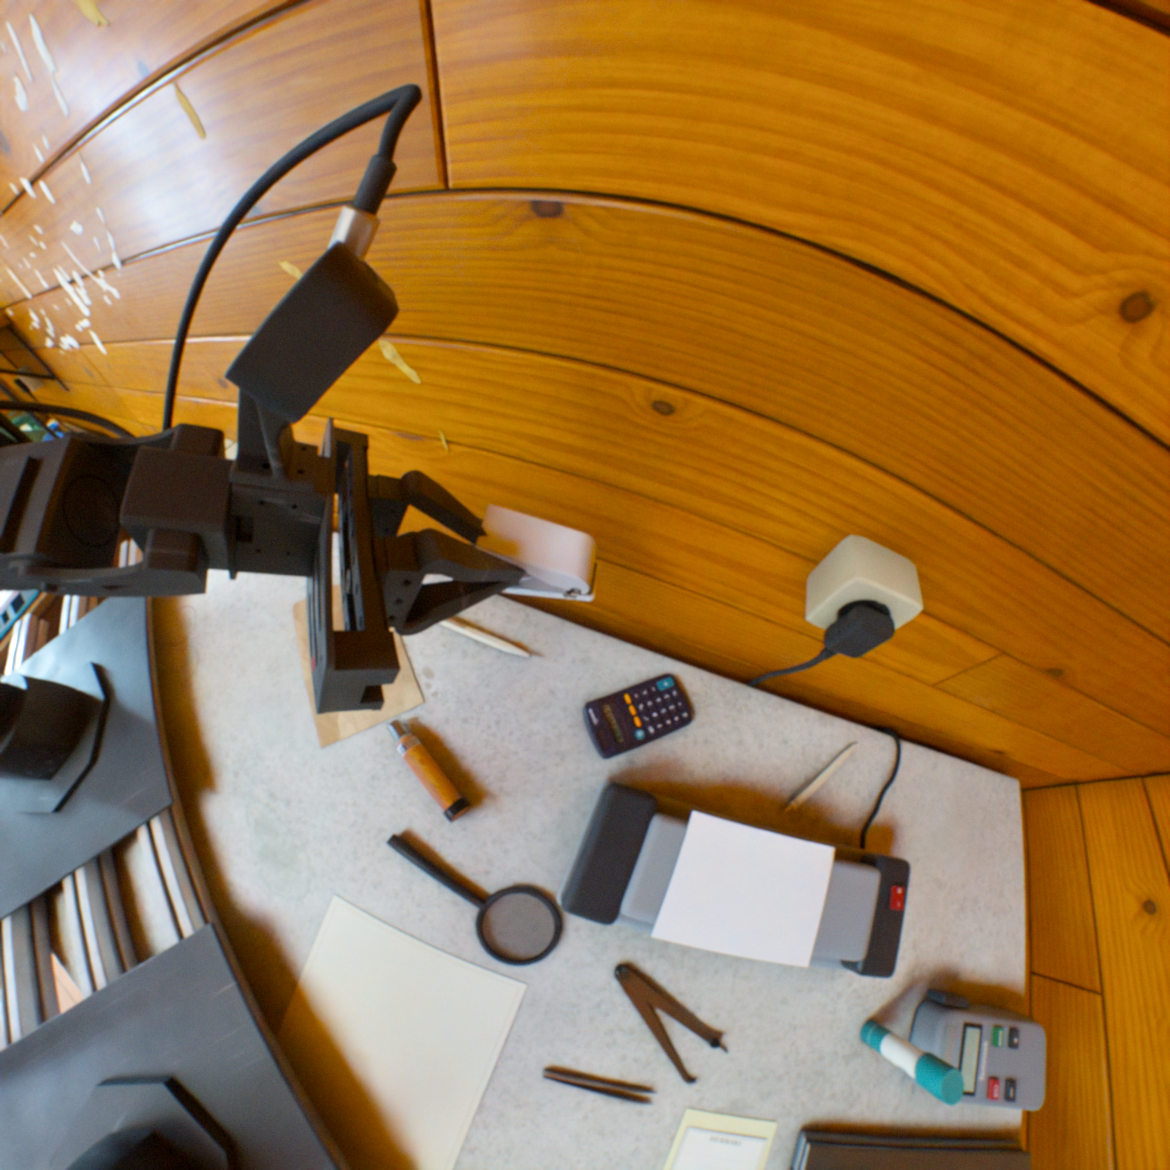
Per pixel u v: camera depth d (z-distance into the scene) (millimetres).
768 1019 234
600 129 96
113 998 159
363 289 70
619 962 272
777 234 112
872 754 374
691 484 249
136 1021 155
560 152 108
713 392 188
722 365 173
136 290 224
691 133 89
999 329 92
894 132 63
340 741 364
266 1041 175
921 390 131
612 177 112
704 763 373
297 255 177
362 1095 184
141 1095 122
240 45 73
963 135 54
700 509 264
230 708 366
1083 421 93
